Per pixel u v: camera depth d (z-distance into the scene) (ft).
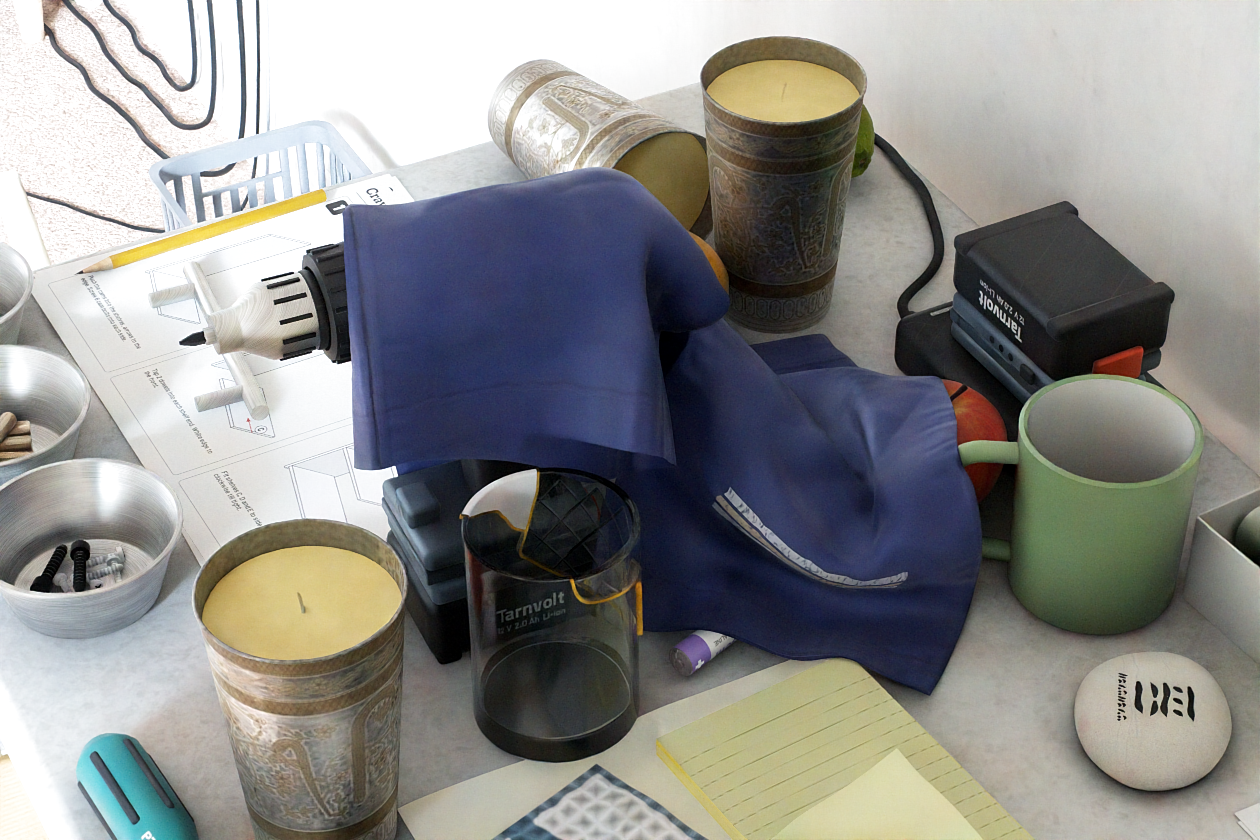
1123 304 4.135
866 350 4.593
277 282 3.597
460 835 3.720
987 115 4.965
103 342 4.607
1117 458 4.116
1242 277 4.401
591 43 6.508
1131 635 4.036
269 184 8.149
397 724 3.568
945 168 5.162
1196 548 4.024
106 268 4.765
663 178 4.731
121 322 4.652
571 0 6.539
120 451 4.385
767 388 3.931
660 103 5.216
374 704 3.467
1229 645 4.018
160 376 4.532
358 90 8.215
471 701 3.930
